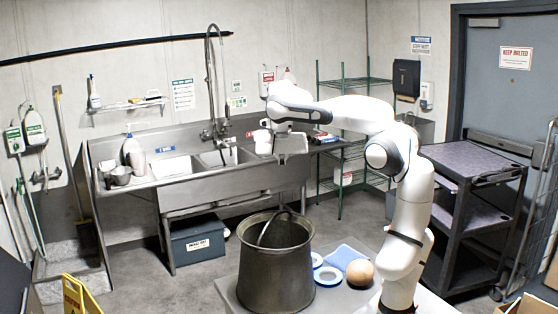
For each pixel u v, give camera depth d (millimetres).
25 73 2760
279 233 1509
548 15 2010
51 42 2766
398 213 969
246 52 3347
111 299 2784
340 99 1072
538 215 2298
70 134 3023
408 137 956
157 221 3309
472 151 2273
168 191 2757
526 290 2030
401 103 3480
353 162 4140
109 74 2999
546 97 2125
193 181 2803
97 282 2799
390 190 3545
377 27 3564
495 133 2582
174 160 3256
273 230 1508
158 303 2716
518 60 2268
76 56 2867
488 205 2257
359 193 4219
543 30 2057
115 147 3124
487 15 2411
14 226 2723
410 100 3276
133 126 3190
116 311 2642
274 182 3051
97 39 2886
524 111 2300
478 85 2660
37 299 2003
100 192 2573
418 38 3075
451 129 2918
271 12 3318
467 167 2022
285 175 3069
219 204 2963
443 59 2861
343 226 3552
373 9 3550
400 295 1019
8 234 2626
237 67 3359
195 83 3270
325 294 1380
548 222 2146
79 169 3129
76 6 2753
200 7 3093
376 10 3512
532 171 2308
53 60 2811
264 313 1303
